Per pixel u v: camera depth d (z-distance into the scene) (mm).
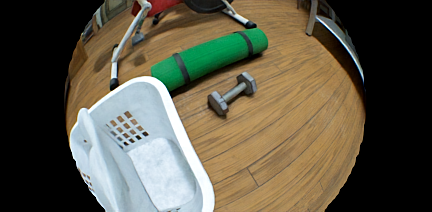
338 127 505
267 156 487
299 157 469
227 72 684
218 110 548
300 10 1271
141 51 822
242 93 623
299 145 494
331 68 711
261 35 634
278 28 909
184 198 418
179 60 541
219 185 445
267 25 922
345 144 448
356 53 487
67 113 621
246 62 714
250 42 612
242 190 431
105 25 1498
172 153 503
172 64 540
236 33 628
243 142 520
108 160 277
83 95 690
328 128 512
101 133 338
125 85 329
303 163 454
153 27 985
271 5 1202
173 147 515
